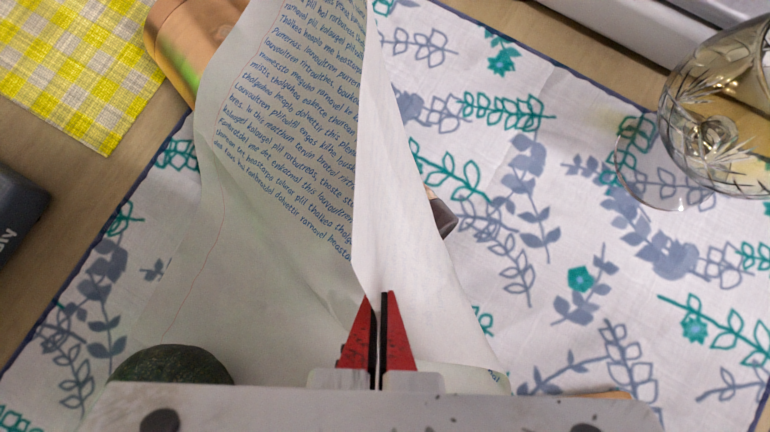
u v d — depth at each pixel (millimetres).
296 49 246
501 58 333
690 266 301
